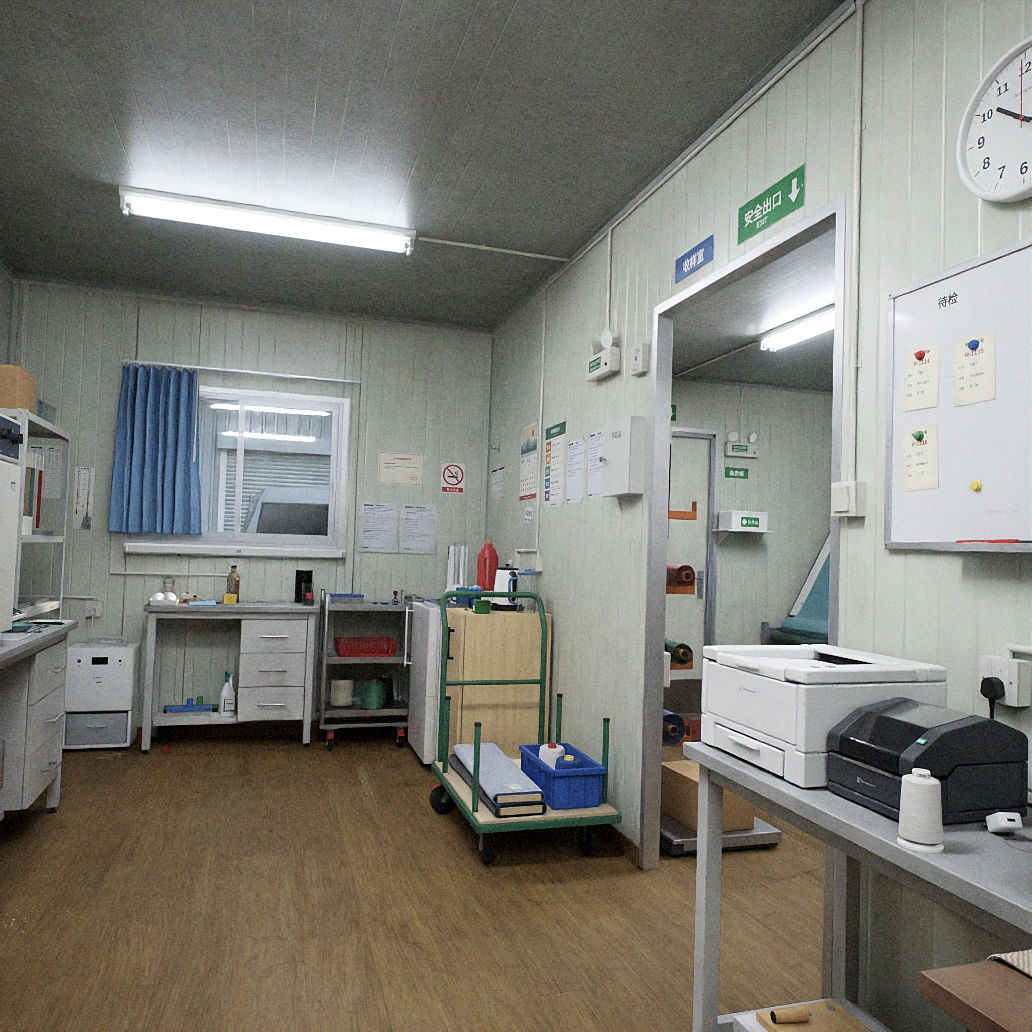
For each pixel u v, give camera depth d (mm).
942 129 1758
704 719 1777
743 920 2571
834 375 2058
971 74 1690
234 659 4791
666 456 3025
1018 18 1586
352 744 4656
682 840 3079
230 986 2094
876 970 1838
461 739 3805
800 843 3282
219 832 3190
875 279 1936
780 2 2099
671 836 3110
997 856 1154
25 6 2214
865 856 1291
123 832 3156
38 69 2513
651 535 3002
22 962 2177
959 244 1701
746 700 1627
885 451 1857
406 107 2663
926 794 1168
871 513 1915
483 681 3676
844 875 1851
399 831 3267
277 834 3189
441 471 5194
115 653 4352
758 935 2472
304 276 4390
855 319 1980
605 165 3016
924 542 1735
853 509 1926
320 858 2961
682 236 2875
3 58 2461
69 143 2984
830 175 2112
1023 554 1526
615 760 3226
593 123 2722
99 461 4601
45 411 4526
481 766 3219
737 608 5823
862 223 1987
